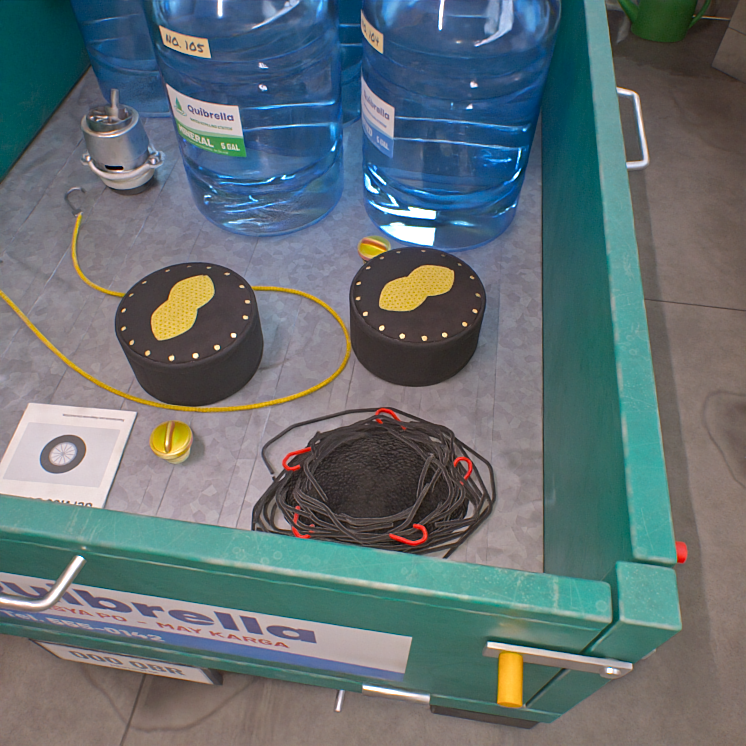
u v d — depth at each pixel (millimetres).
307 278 1035
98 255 1063
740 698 1196
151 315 851
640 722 1172
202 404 887
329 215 1126
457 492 782
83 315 984
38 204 1135
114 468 828
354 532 750
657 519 468
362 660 608
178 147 1233
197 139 953
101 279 1029
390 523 743
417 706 1184
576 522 640
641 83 2423
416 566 446
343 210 1134
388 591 440
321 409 892
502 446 860
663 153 2171
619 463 509
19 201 1140
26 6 1175
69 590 562
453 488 775
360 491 776
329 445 800
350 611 492
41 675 1207
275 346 953
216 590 499
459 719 1172
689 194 2046
